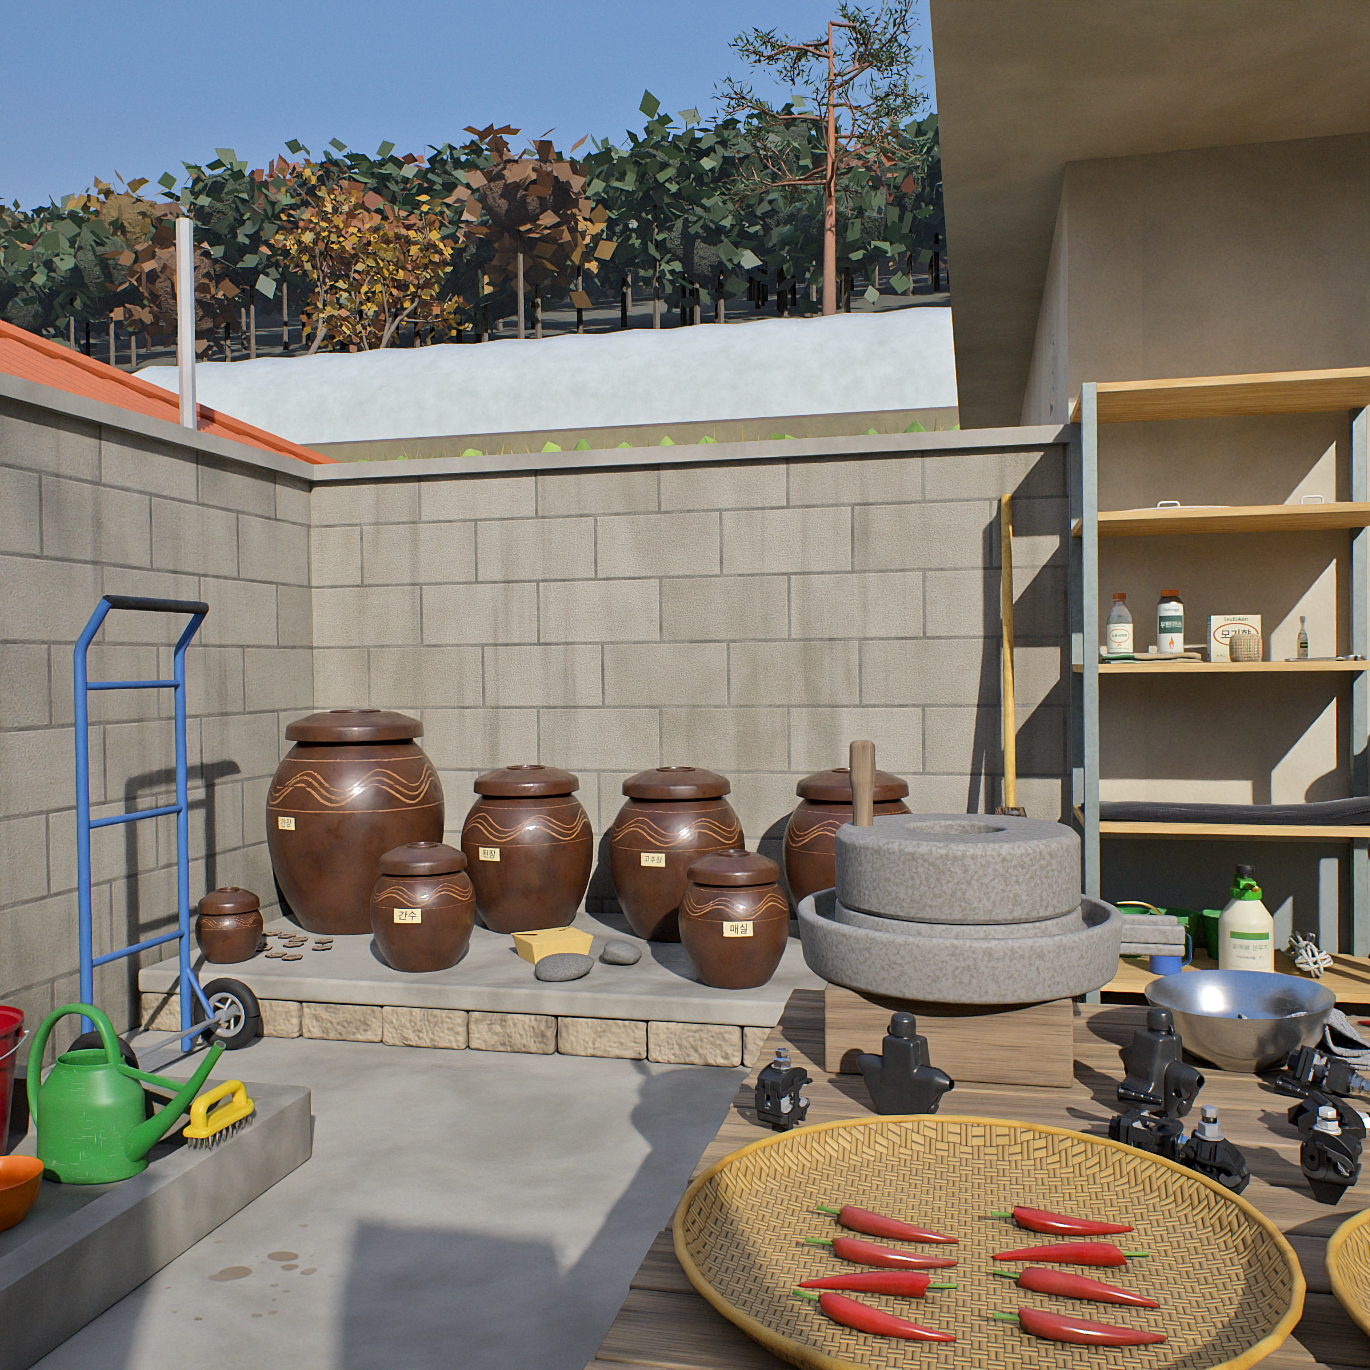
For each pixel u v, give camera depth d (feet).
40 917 9.526
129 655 10.550
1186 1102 4.195
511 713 12.964
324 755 11.605
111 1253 5.948
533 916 11.570
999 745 11.836
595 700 12.751
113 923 10.329
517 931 11.652
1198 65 9.736
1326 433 11.131
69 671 9.851
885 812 10.837
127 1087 7.336
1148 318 11.456
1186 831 10.053
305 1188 7.293
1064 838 4.793
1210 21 9.065
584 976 10.095
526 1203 7.054
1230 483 11.322
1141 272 11.463
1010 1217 3.413
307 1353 5.535
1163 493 11.455
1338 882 11.167
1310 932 11.228
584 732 12.785
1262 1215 3.196
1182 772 11.464
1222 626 10.862
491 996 9.770
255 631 12.398
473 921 10.490
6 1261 5.535
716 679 12.456
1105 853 11.621
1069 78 9.928
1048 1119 4.264
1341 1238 3.077
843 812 10.809
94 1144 7.207
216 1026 9.969
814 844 10.807
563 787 11.710
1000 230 13.417
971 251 14.094
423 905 10.101
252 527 12.361
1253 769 11.324
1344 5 8.864
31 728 9.450
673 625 12.547
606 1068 9.400
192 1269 6.324
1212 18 9.023
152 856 10.824
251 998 9.874
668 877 11.011
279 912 12.785
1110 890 11.617
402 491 13.199
